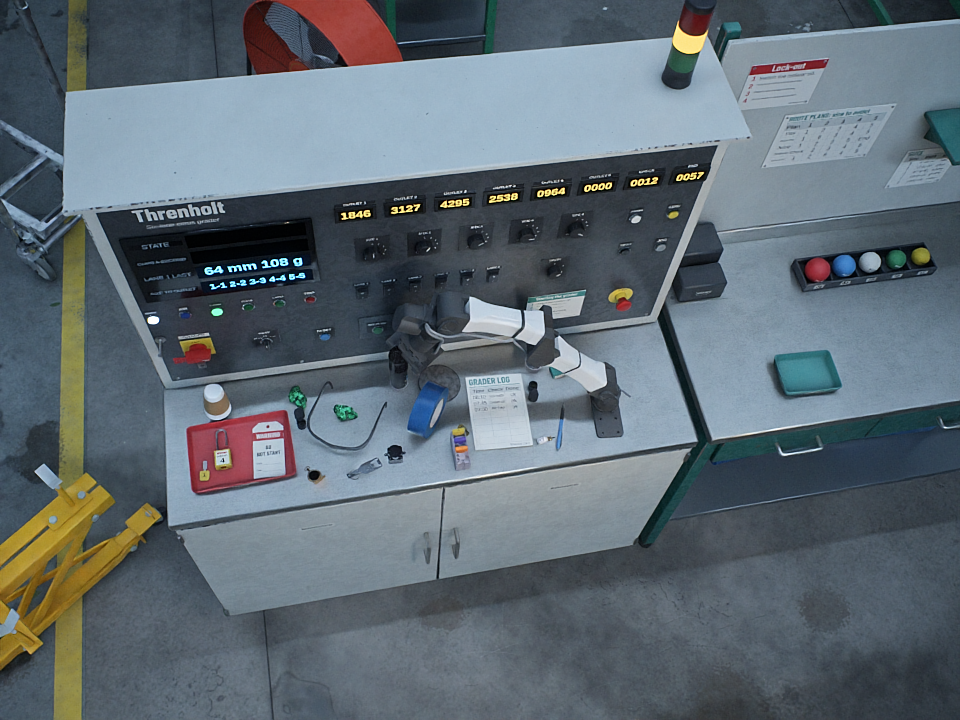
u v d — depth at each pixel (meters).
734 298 2.666
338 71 1.931
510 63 1.975
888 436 3.248
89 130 1.810
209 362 2.328
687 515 3.056
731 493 3.104
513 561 3.012
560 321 2.493
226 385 2.425
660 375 2.524
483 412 2.425
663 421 2.455
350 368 2.473
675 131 1.908
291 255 2.017
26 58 4.171
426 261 2.142
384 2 4.269
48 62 3.135
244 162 1.795
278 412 2.373
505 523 2.683
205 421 2.371
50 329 3.500
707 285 2.592
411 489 2.324
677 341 2.586
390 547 2.666
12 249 3.665
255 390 2.423
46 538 2.626
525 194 2.005
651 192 2.086
